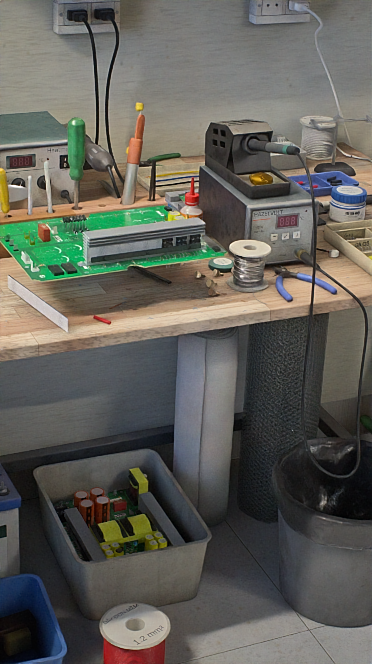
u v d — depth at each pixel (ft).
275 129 8.357
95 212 6.598
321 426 9.004
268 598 7.935
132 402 8.841
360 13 8.239
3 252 6.474
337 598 7.576
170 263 5.898
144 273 6.348
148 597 7.720
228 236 6.614
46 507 8.115
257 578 8.118
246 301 6.123
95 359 8.563
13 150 6.898
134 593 7.658
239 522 8.684
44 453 8.411
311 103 8.382
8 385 8.375
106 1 7.403
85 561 7.400
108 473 8.519
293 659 7.423
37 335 5.690
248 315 6.009
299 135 8.452
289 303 6.123
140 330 5.799
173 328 5.868
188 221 5.975
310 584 7.608
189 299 6.117
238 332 8.110
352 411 9.704
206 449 8.316
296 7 7.821
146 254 5.900
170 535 7.899
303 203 6.411
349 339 9.391
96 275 6.336
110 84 7.747
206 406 8.172
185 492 8.489
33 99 7.588
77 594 7.684
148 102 7.902
